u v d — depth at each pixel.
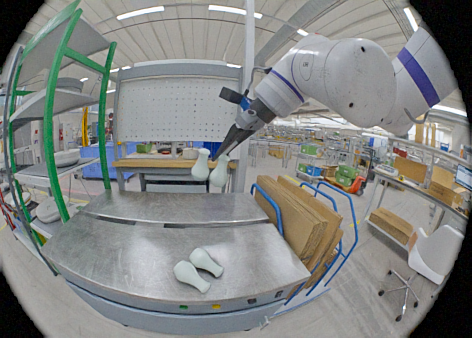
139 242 0.355
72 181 2.090
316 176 3.298
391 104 0.068
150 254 0.322
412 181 0.704
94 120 6.677
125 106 0.694
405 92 0.060
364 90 0.073
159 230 0.432
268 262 0.336
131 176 2.950
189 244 0.392
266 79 0.233
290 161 6.271
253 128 0.307
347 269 0.815
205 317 0.268
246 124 0.268
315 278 0.665
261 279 0.280
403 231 0.642
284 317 0.551
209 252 0.369
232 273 0.300
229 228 0.489
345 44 0.059
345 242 1.190
